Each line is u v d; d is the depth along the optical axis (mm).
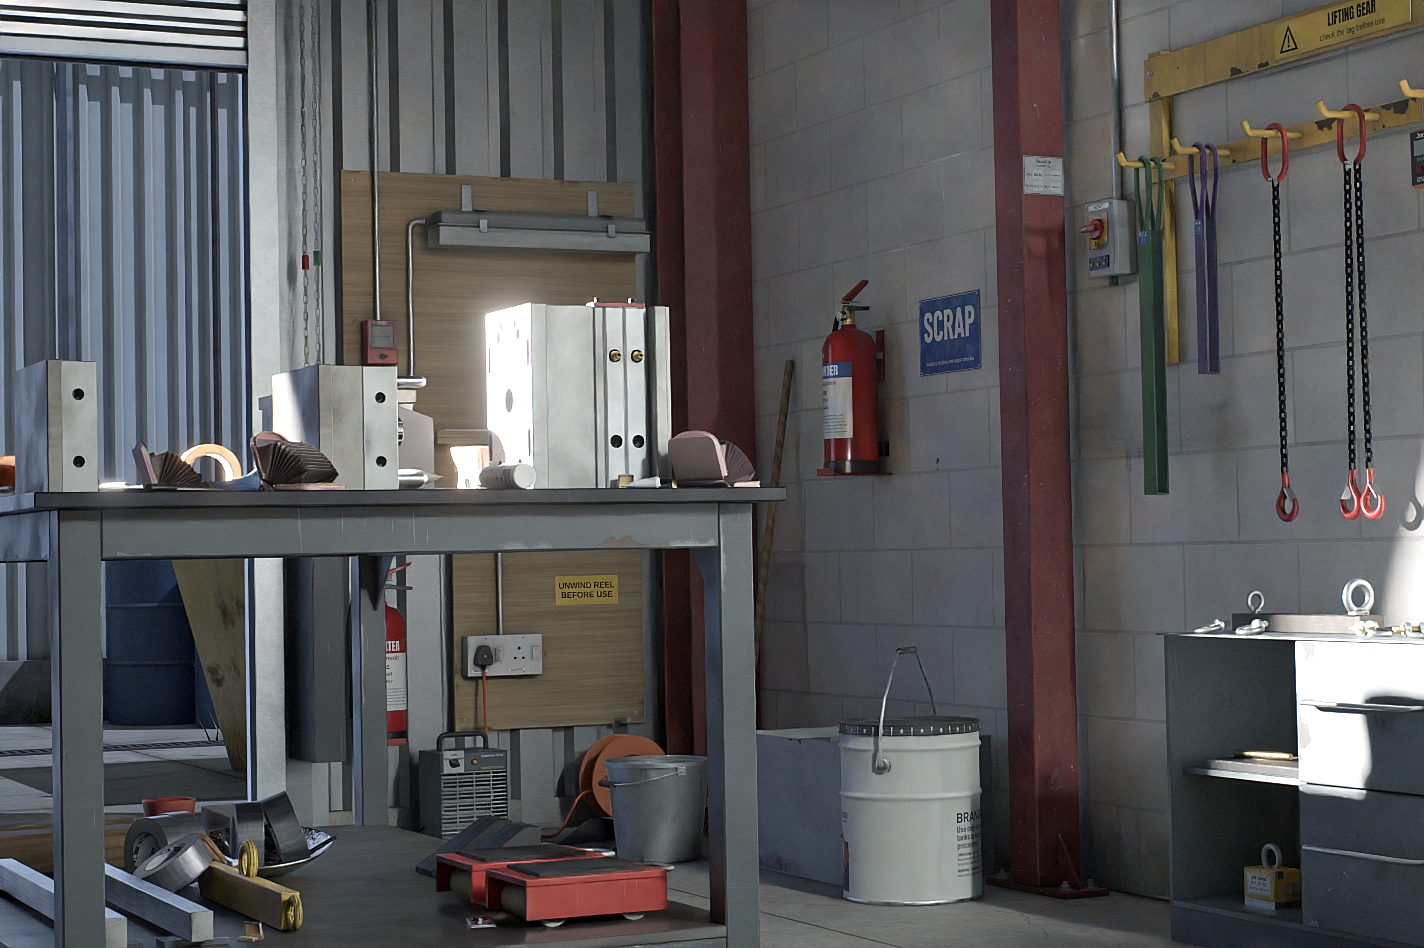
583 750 7704
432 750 7336
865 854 5880
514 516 3905
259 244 7237
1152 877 5862
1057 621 6030
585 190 7761
